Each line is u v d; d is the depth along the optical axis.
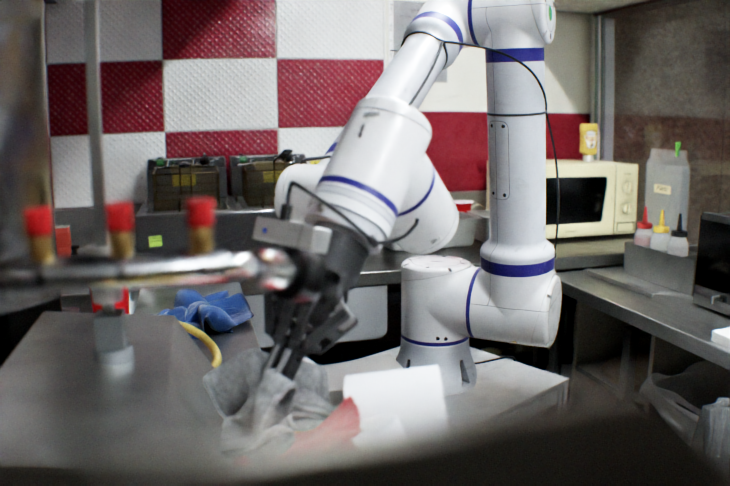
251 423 0.700
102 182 0.615
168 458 0.072
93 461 0.070
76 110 2.105
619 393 0.088
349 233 0.701
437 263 1.426
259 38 2.226
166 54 2.153
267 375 0.658
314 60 2.288
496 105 1.221
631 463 0.090
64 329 0.724
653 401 0.089
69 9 2.041
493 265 1.292
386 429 0.079
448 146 2.480
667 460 0.092
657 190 2.170
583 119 2.616
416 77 1.070
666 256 1.717
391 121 0.722
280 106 2.285
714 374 1.613
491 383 1.455
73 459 0.070
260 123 2.277
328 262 0.682
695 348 1.306
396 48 2.364
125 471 0.071
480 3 1.178
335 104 2.335
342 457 0.078
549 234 2.189
